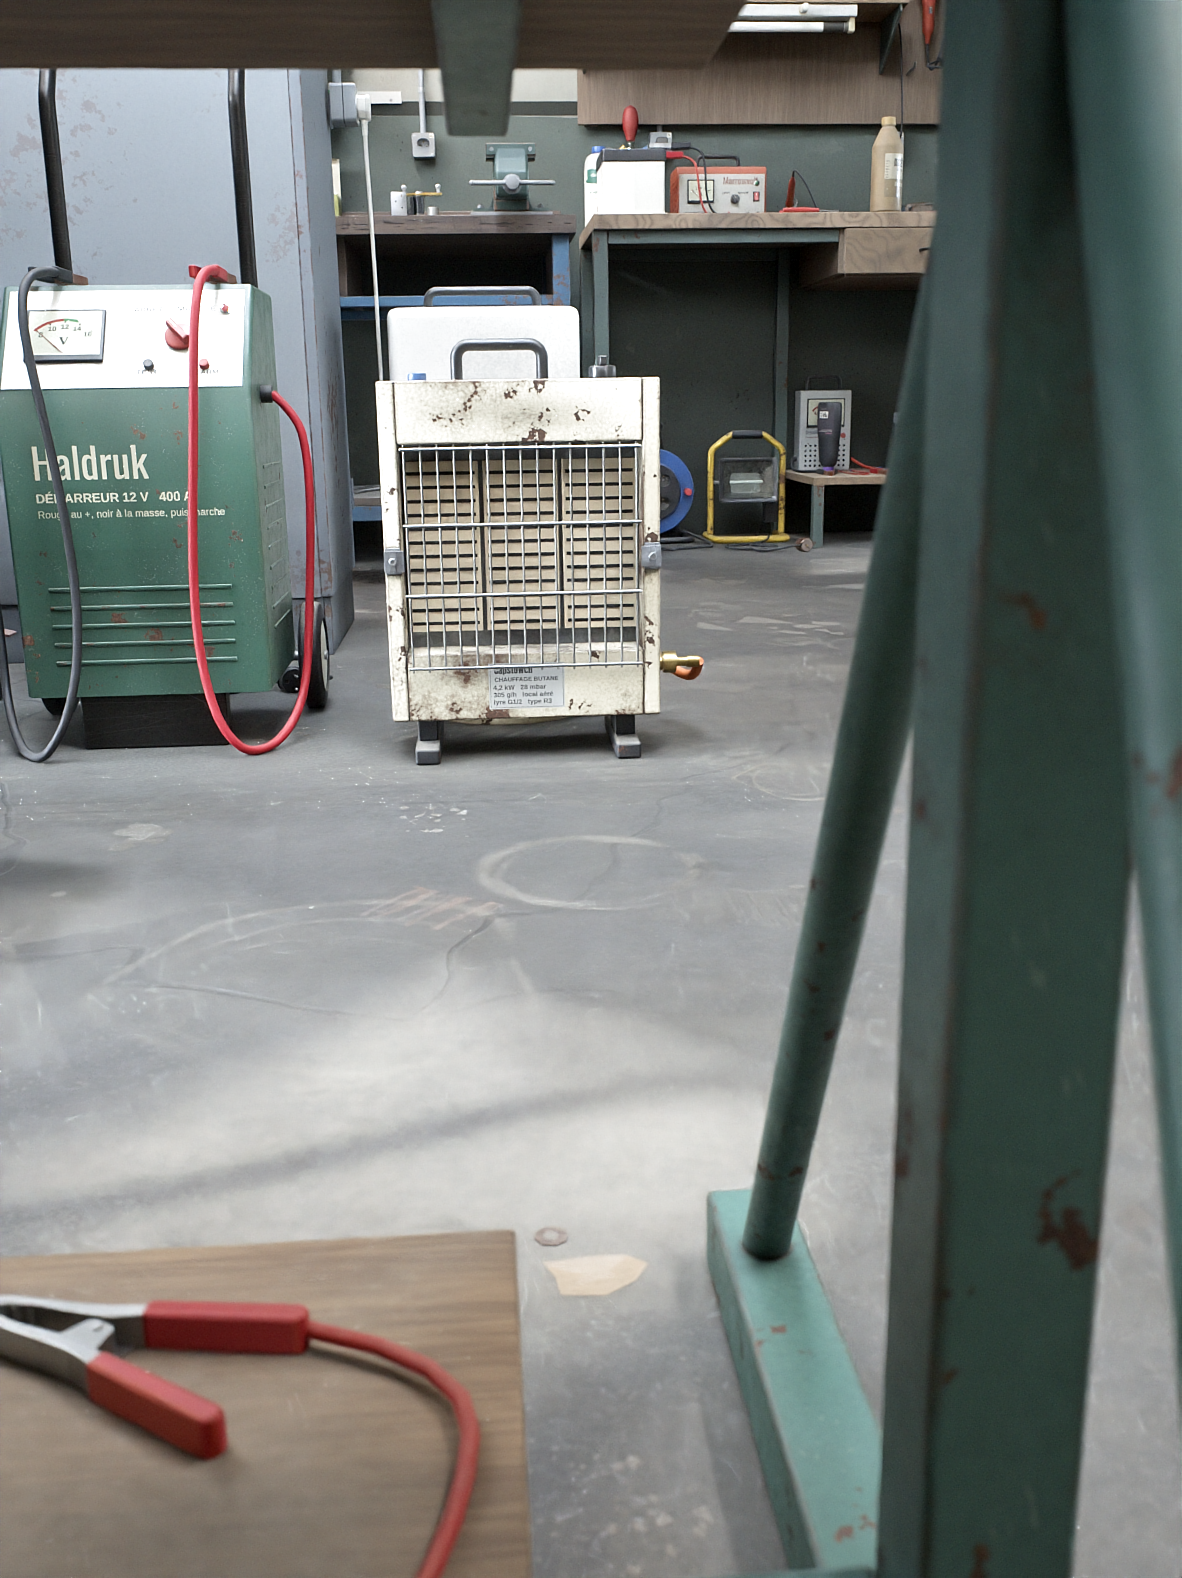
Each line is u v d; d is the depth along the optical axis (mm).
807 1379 568
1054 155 272
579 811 1510
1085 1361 343
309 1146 834
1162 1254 716
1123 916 313
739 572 3591
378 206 4294
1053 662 297
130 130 2247
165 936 1170
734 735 1842
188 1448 420
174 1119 868
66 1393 448
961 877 309
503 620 1736
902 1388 365
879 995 1033
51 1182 799
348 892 1269
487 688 1710
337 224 3650
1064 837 308
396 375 2554
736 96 4256
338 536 2592
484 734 1865
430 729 1746
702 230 3882
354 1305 490
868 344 4508
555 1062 935
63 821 1502
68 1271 511
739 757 1728
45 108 1844
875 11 4115
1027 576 292
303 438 1802
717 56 4224
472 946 1138
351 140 4242
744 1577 397
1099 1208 332
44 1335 456
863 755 439
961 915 311
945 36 297
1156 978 238
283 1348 463
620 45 524
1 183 2252
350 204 4287
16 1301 473
